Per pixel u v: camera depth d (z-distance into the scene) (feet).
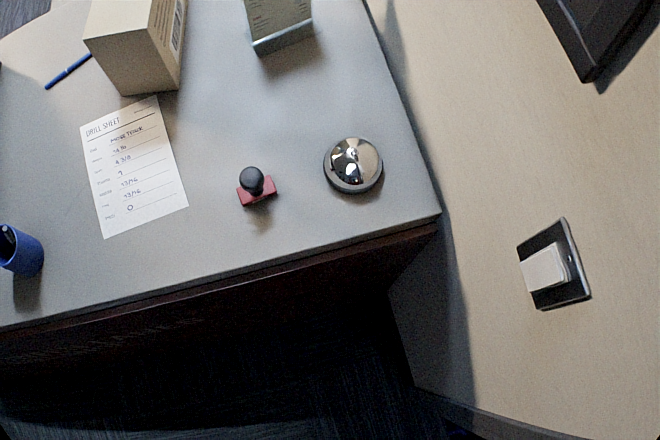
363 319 5.259
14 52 2.625
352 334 5.216
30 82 2.551
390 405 5.010
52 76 2.556
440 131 2.146
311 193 2.359
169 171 2.383
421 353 3.978
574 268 1.265
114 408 4.955
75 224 2.315
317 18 2.632
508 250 1.751
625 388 1.099
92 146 2.425
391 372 5.106
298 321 5.252
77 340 2.779
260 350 5.166
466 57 1.646
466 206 2.080
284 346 5.180
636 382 1.040
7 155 2.423
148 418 4.938
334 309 5.288
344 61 2.555
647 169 0.884
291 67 2.545
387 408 5.001
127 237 2.299
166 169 2.386
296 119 2.463
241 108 2.480
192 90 2.511
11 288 2.219
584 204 1.177
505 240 1.757
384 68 2.545
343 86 2.514
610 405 1.188
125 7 2.013
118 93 2.513
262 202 2.347
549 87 1.190
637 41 0.786
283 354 5.156
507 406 2.128
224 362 5.127
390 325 5.231
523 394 1.896
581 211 1.199
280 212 2.334
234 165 2.397
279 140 2.432
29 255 2.115
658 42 0.717
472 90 1.684
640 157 0.899
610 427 1.188
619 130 0.950
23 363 3.386
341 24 2.621
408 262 3.215
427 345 3.654
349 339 5.202
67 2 2.916
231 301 2.770
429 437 4.909
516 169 1.523
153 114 2.470
